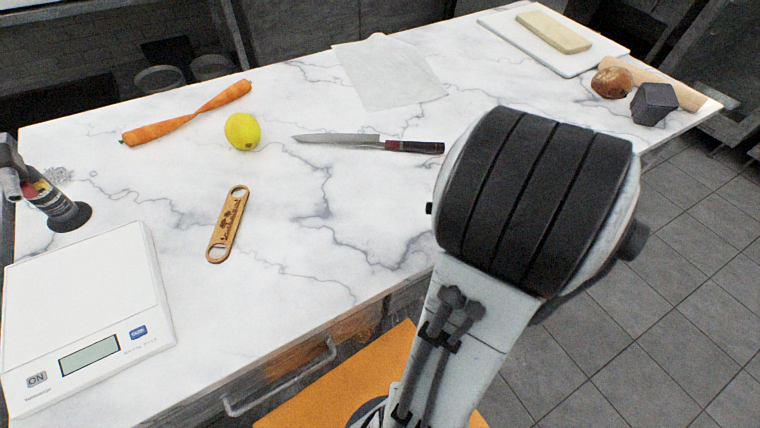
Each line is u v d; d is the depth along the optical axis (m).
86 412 0.449
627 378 1.344
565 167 0.109
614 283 1.592
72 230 0.613
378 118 0.837
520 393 1.298
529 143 0.116
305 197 0.680
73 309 0.493
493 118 0.126
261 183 0.697
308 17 1.919
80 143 0.747
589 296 1.548
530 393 1.299
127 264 0.539
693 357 1.403
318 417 0.579
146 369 0.482
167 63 2.114
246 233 0.624
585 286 0.145
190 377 0.478
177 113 0.820
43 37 1.928
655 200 1.912
